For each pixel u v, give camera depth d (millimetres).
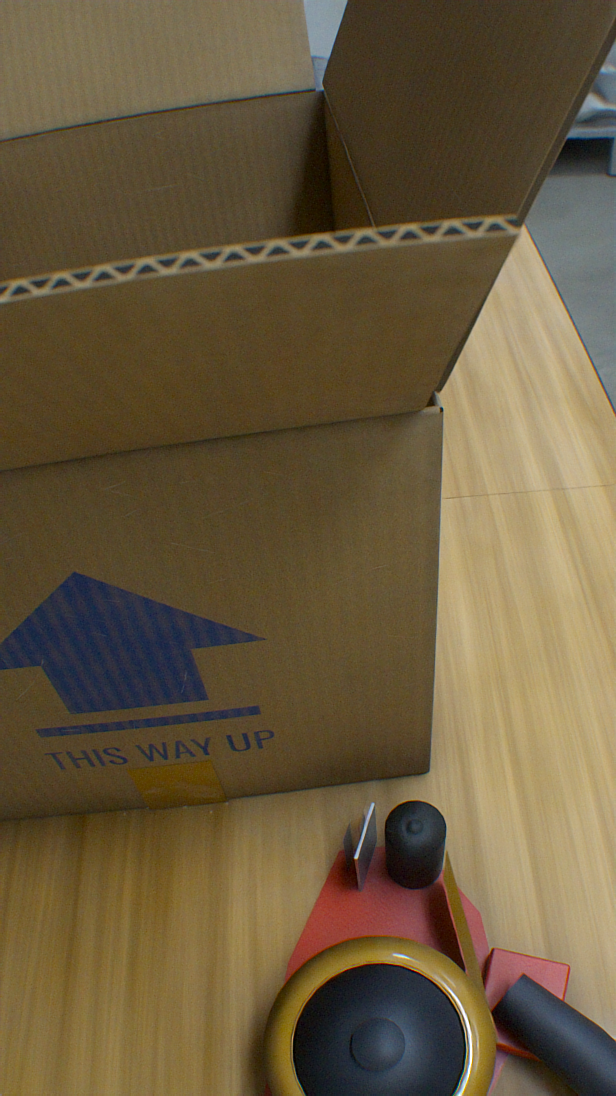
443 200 289
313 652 380
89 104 520
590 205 2863
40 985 419
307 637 370
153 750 434
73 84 516
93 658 368
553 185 2995
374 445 291
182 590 338
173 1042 395
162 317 159
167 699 398
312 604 353
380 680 404
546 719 504
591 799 465
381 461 297
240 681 392
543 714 507
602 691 513
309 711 418
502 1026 373
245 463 291
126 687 387
